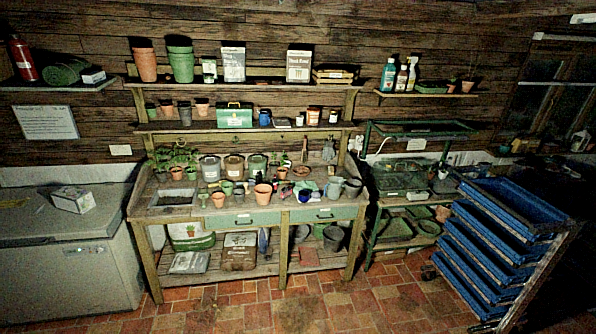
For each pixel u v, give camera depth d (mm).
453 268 2390
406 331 2192
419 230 2750
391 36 2185
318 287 2501
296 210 2061
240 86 1963
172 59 1816
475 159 2950
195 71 2017
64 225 1811
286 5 1927
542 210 1913
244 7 1887
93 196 2096
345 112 2360
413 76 2273
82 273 1924
